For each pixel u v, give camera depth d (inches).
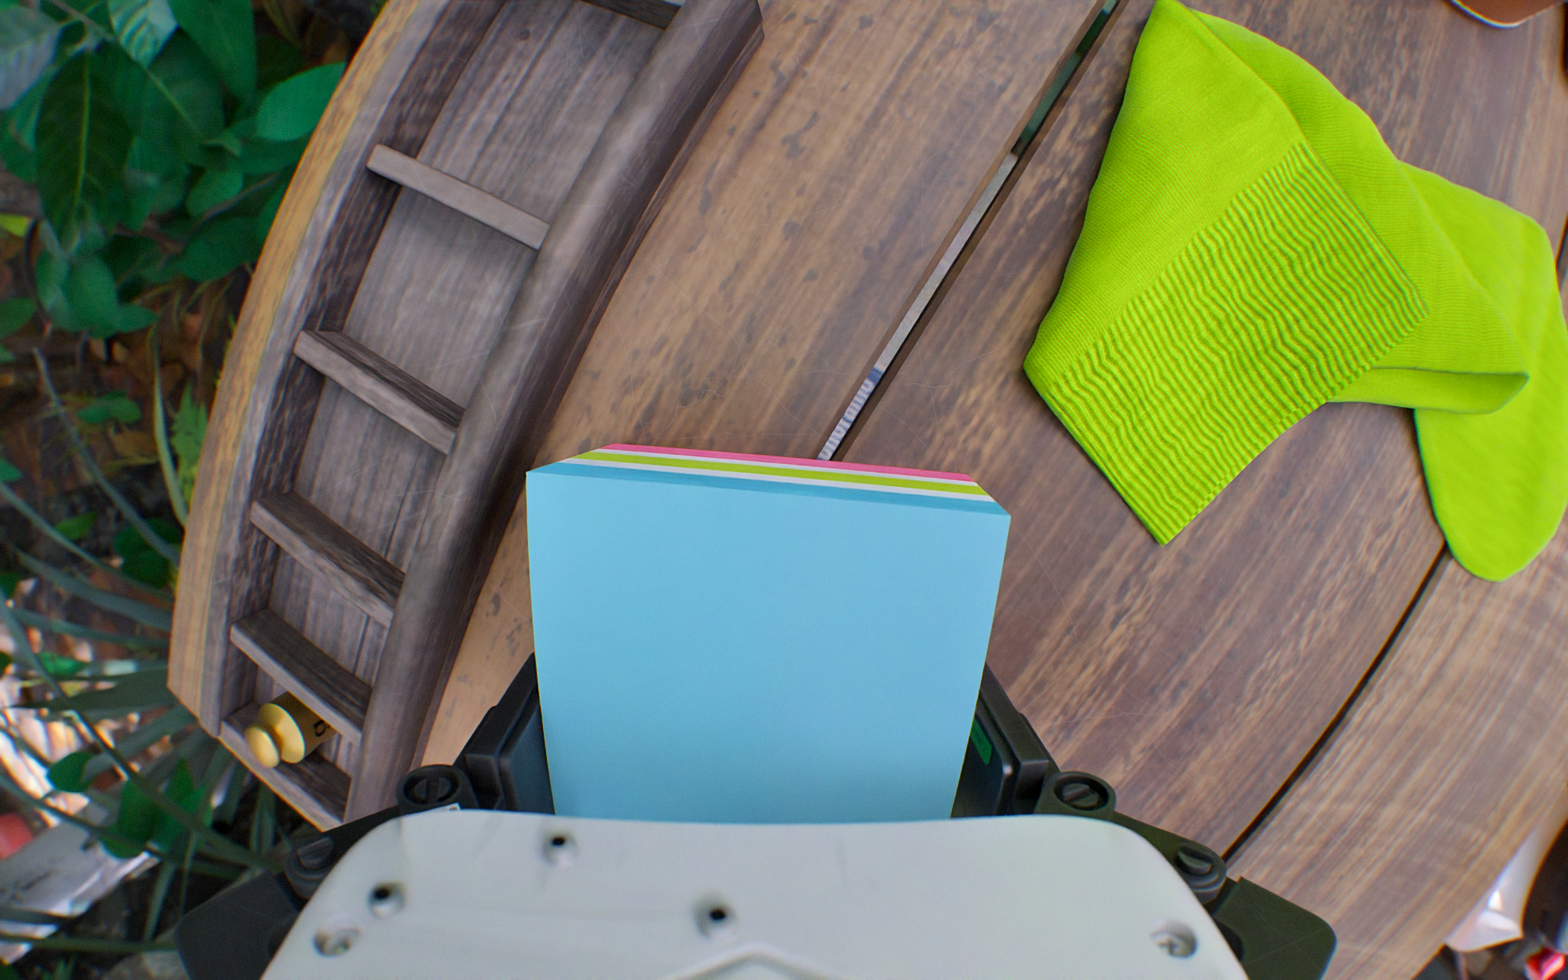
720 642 4.14
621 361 5.46
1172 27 4.02
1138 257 4.42
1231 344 4.81
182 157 13.61
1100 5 4.52
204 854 31.12
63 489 37.92
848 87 4.86
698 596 4.07
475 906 2.09
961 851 2.57
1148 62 4.16
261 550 5.46
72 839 25.81
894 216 5.06
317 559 5.05
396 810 3.49
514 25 4.59
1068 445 5.31
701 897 2.27
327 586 5.80
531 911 2.11
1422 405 4.48
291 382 4.89
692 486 3.89
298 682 5.37
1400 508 5.11
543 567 4.10
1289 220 4.28
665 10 4.11
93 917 21.33
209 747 41.53
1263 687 5.58
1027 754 4.00
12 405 27.44
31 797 17.98
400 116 4.36
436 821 2.52
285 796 6.92
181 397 38.84
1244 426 5.02
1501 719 5.43
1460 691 5.41
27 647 11.82
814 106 4.91
